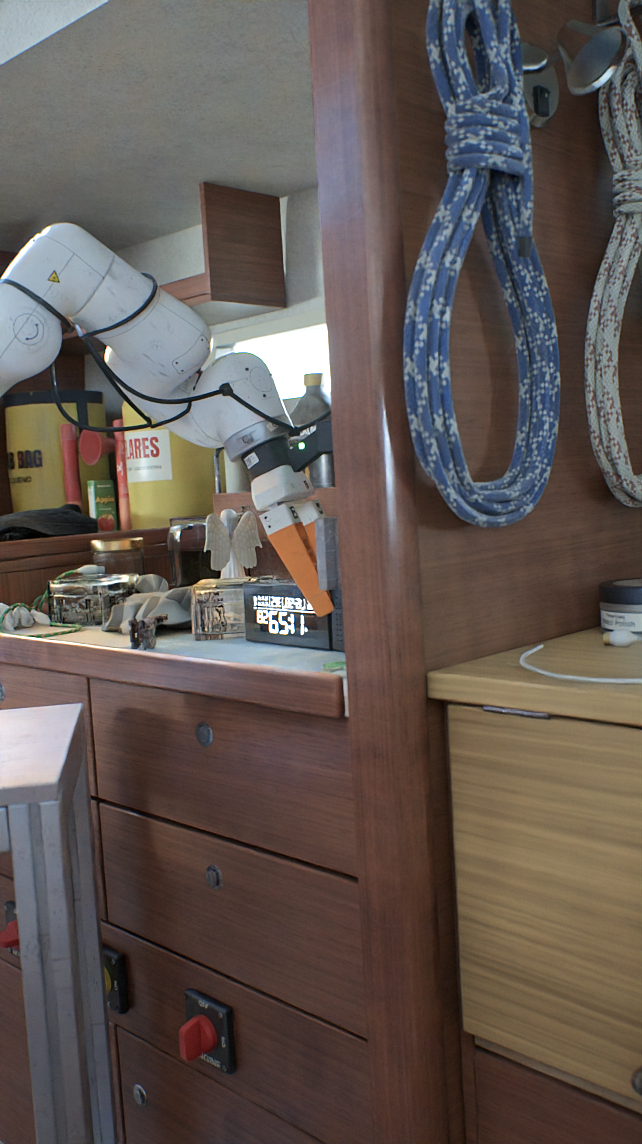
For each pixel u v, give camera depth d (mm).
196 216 2111
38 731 1019
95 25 1196
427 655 865
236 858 1028
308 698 902
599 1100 809
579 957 785
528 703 789
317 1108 981
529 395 906
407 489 824
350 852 913
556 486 997
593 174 1033
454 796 854
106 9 1156
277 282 1973
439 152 863
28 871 838
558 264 992
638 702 724
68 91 1396
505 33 820
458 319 885
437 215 817
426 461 817
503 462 935
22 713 1109
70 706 1131
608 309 971
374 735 837
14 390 2370
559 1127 834
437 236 799
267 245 1953
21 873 837
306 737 938
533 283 882
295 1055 995
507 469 940
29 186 1839
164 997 1144
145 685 1074
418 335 785
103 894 1213
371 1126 931
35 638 1227
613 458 988
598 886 767
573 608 1022
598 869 765
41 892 848
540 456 890
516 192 852
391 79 802
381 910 852
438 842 880
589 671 820
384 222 799
